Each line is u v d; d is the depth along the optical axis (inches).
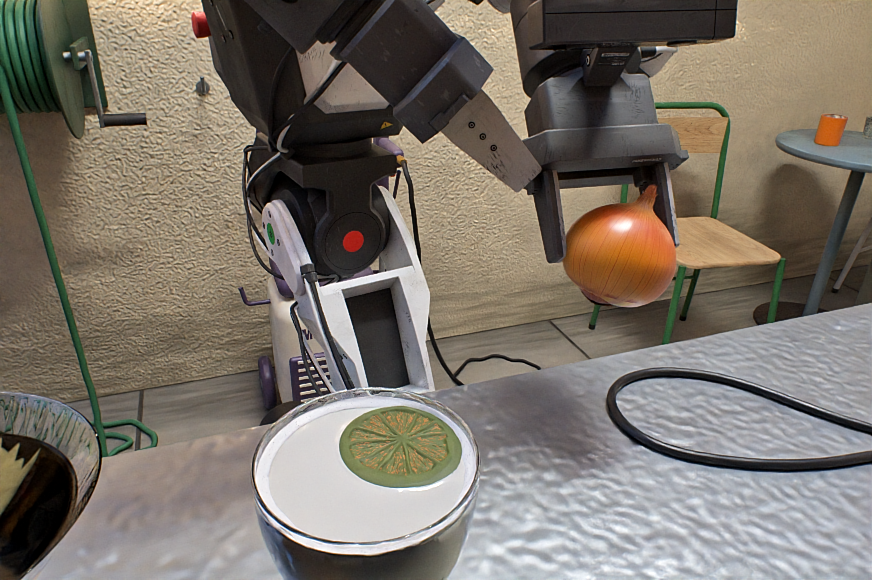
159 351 74.76
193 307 73.95
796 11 86.81
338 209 30.98
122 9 58.75
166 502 15.99
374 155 31.07
